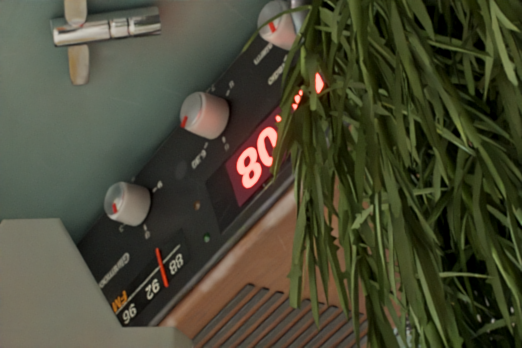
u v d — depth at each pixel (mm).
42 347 103
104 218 568
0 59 497
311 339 550
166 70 526
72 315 116
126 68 519
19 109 520
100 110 533
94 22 484
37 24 488
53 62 505
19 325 114
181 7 501
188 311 510
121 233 553
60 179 560
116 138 549
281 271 505
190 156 526
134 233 545
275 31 477
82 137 543
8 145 535
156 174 543
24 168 548
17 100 516
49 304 118
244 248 489
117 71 519
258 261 496
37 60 502
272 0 511
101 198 577
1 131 527
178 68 527
